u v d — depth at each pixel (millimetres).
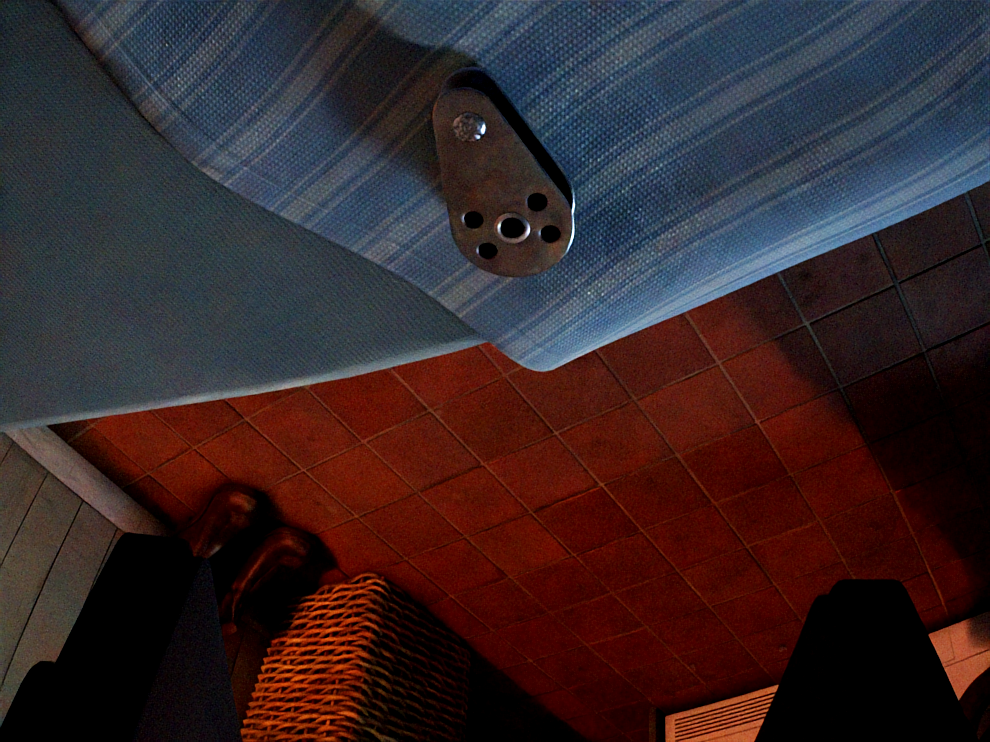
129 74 204
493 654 2028
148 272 248
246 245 239
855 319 1306
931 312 1281
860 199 211
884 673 60
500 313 243
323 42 197
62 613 1507
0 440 1539
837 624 66
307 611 1859
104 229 239
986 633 1741
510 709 2214
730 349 1367
